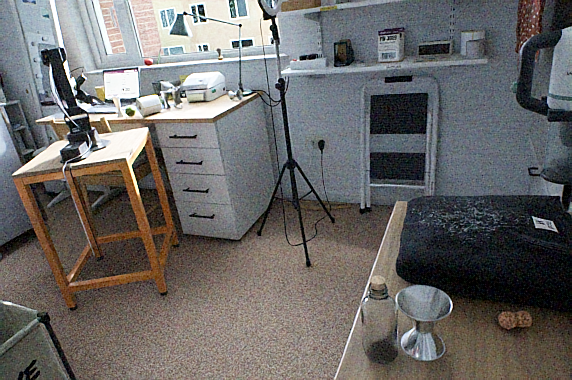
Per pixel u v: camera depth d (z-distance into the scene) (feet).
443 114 7.126
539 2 4.040
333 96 7.759
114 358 5.430
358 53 7.249
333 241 7.295
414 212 2.158
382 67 6.374
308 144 8.279
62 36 9.776
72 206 10.383
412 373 1.451
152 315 6.125
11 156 8.287
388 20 6.834
